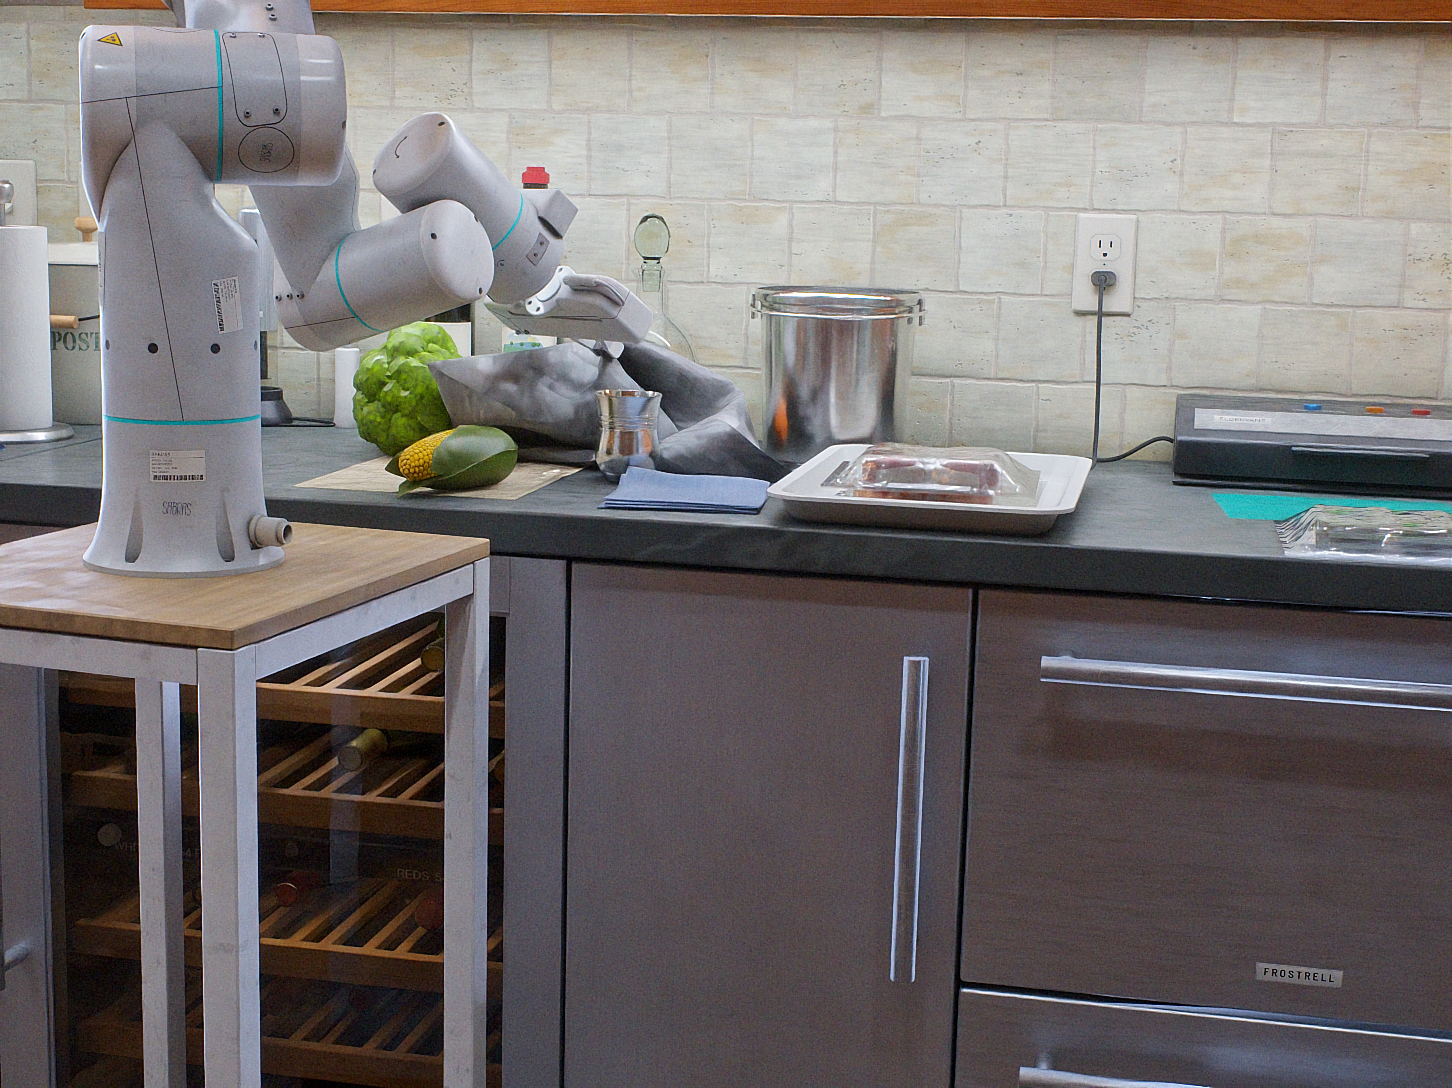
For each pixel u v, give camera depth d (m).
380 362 2.228
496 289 2.076
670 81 2.460
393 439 2.238
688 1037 1.989
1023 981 1.910
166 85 1.575
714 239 2.479
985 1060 1.930
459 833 1.859
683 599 1.920
